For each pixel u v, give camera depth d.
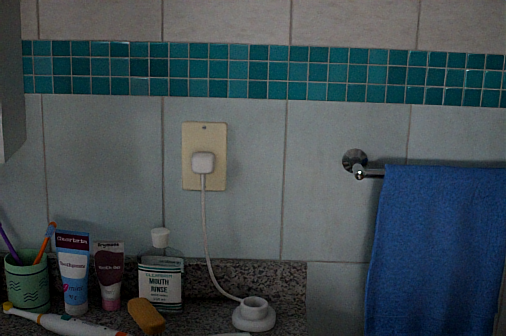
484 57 1.268
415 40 1.260
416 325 1.345
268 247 1.381
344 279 1.401
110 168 1.332
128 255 1.388
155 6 1.241
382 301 1.333
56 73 1.277
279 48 1.264
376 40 1.260
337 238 1.375
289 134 1.313
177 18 1.248
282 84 1.284
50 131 1.310
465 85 1.284
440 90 1.287
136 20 1.249
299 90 1.287
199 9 1.243
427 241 1.291
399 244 1.292
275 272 1.372
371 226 1.368
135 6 1.241
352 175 1.337
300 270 1.371
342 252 1.384
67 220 1.364
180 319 1.321
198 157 1.288
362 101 1.293
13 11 1.203
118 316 1.321
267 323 1.287
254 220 1.364
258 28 1.253
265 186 1.343
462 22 1.249
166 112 1.300
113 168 1.332
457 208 1.262
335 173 1.335
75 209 1.357
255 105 1.296
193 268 1.370
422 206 1.267
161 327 1.245
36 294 1.296
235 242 1.377
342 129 1.310
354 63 1.273
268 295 1.387
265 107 1.297
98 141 1.316
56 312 1.324
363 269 1.395
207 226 1.367
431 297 1.327
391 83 1.283
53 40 1.261
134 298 1.383
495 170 1.260
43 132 1.313
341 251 1.383
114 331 1.216
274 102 1.294
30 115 1.301
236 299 1.380
